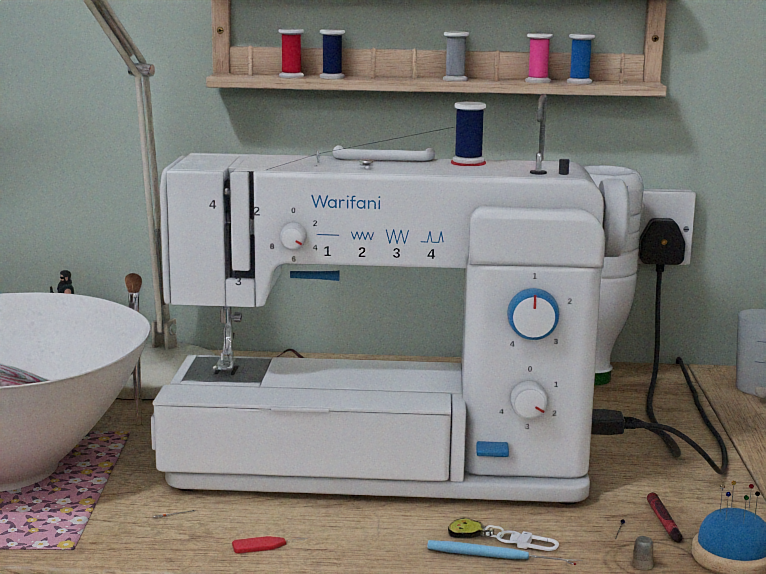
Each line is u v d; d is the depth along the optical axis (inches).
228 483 42.38
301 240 40.90
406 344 58.62
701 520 41.38
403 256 41.48
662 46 53.70
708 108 54.92
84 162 57.03
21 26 55.49
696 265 56.87
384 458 41.69
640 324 57.77
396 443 41.52
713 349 57.91
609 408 51.48
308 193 41.06
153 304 58.72
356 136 56.06
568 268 40.40
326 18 54.71
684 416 50.71
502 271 40.47
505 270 40.46
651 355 58.15
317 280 57.99
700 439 48.32
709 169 55.65
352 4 54.49
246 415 41.52
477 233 40.17
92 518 40.85
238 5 54.75
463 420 41.36
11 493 42.54
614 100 55.04
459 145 43.04
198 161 43.04
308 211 41.23
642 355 58.17
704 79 54.59
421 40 54.76
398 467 41.75
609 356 54.15
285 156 44.36
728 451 47.19
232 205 41.31
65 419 40.61
